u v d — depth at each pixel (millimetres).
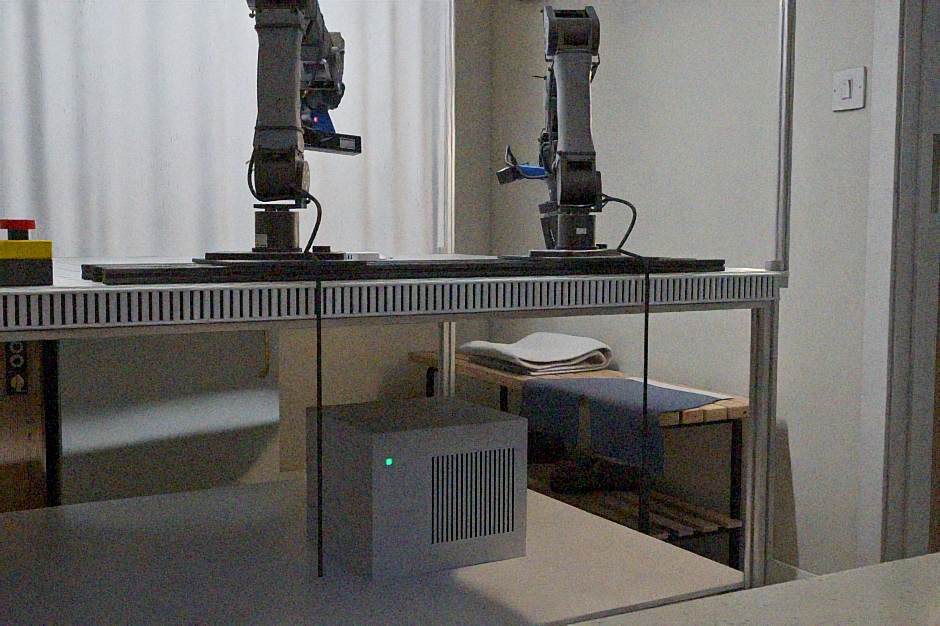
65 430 2686
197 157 2594
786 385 2532
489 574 1959
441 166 2931
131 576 1939
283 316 1393
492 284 1544
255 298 1374
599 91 3160
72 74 2442
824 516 2441
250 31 2623
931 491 2440
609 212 3135
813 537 2472
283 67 1490
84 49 2440
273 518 2327
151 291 1308
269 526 2265
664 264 1749
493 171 3732
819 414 2444
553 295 1597
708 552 2779
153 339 2770
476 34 3693
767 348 1871
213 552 2083
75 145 2455
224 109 2622
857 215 2330
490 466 2013
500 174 2049
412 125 2858
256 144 1493
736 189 2661
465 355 3416
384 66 2798
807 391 2474
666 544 2149
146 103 2532
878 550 2291
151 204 2554
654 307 1743
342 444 2006
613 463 2892
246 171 2647
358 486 1949
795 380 2506
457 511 1984
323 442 2087
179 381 2808
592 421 2581
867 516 2314
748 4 2603
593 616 1769
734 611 235
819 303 2433
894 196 2230
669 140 2883
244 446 2901
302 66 1726
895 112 2216
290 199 1512
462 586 1893
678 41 2838
